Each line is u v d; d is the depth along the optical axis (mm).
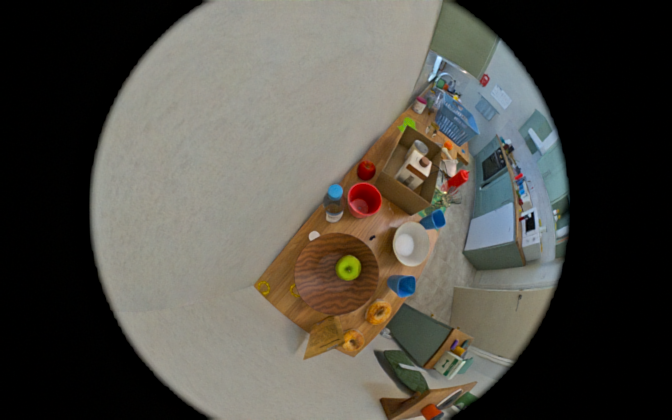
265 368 126
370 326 359
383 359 357
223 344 118
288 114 138
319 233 468
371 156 575
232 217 165
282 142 164
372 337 341
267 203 224
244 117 96
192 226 106
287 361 180
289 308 382
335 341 233
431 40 184
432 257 1269
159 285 64
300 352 237
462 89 1045
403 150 591
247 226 209
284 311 377
